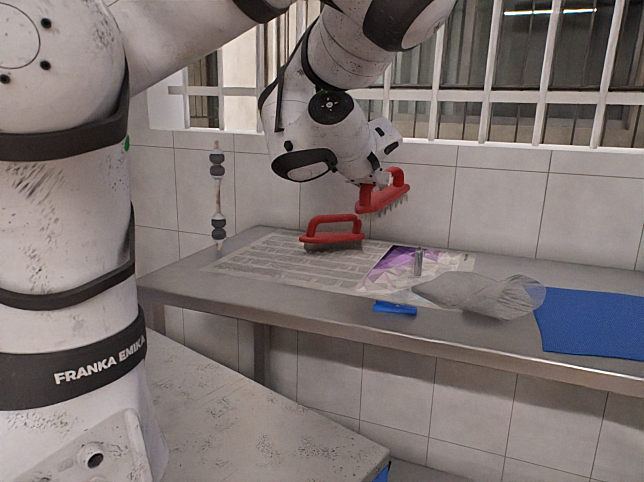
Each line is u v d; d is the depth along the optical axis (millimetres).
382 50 592
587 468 1213
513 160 1098
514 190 1113
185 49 367
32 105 235
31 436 324
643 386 631
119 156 318
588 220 1075
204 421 485
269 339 1435
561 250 1109
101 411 352
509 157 1099
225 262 1036
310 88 819
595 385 651
